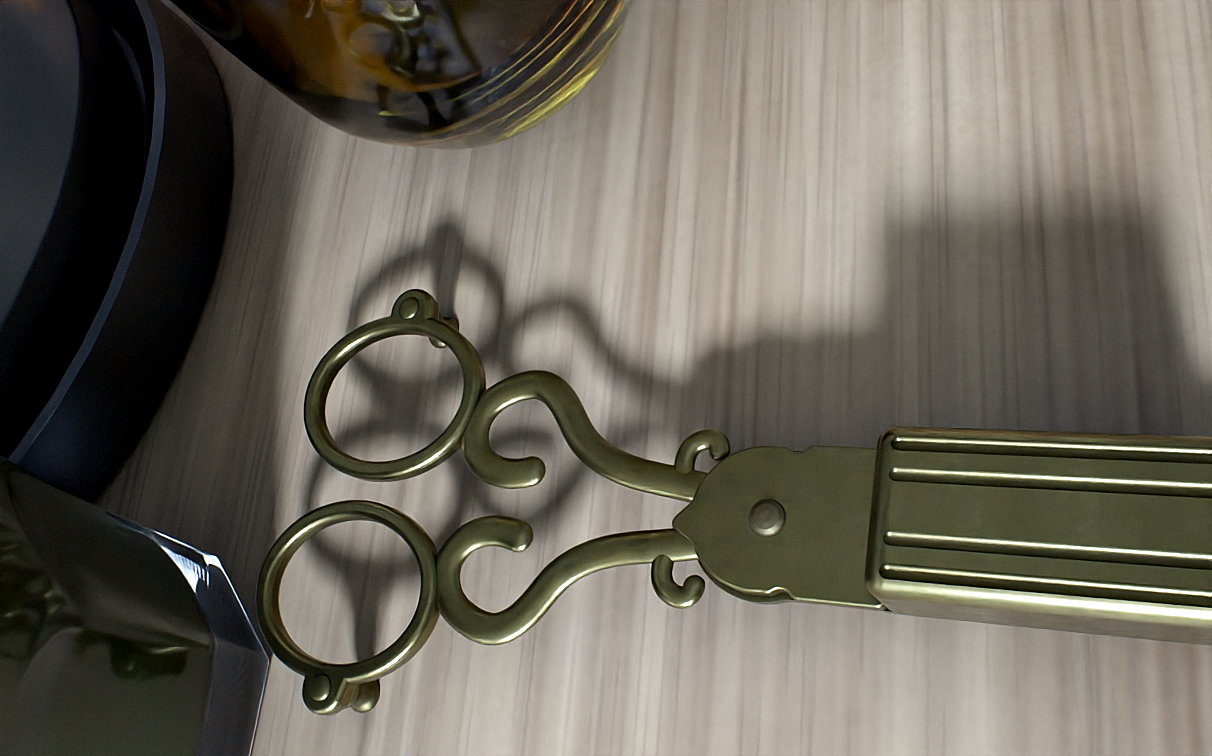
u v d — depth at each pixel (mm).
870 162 176
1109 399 148
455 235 206
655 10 206
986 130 170
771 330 173
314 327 213
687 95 196
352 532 192
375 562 188
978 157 169
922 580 125
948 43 178
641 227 190
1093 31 168
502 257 200
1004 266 161
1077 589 118
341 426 201
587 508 175
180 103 227
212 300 228
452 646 176
